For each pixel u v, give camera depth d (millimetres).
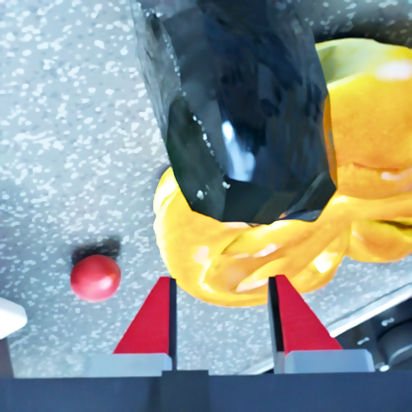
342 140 412
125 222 494
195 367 645
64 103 413
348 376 218
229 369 661
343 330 640
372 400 212
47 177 450
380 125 414
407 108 420
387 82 412
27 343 565
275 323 259
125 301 555
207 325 603
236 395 213
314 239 452
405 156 431
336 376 218
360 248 476
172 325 259
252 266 458
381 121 414
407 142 427
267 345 646
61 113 418
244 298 484
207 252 455
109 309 558
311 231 447
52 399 213
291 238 447
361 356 236
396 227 502
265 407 210
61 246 496
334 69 411
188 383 215
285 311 259
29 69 392
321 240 454
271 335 265
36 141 428
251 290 475
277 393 214
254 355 653
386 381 216
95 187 465
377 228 473
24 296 524
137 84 415
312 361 235
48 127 423
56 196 463
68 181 456
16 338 557
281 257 456
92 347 588
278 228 448
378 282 615
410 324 654
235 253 453
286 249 451
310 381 217
